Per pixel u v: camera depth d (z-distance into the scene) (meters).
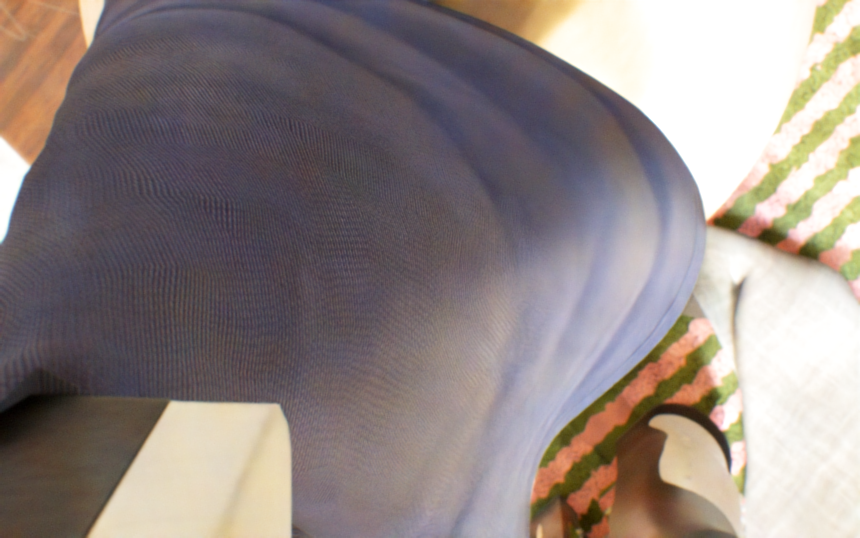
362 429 0.103
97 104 0.099
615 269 0.186
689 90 0.346
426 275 0.117
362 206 0.111
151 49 0.122
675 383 0.480
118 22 0.177
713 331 0.479
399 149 0.127
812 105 0.473
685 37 0.338
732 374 0.479
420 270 0.116
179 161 0.092
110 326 0.071
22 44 0.495
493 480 0.161
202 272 0.083
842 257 0.474
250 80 0.117
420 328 0.115
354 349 0.101
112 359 0.068
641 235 0.203
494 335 0.135
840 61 0.471
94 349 0.067
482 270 0.131
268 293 0.090
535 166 0.161
